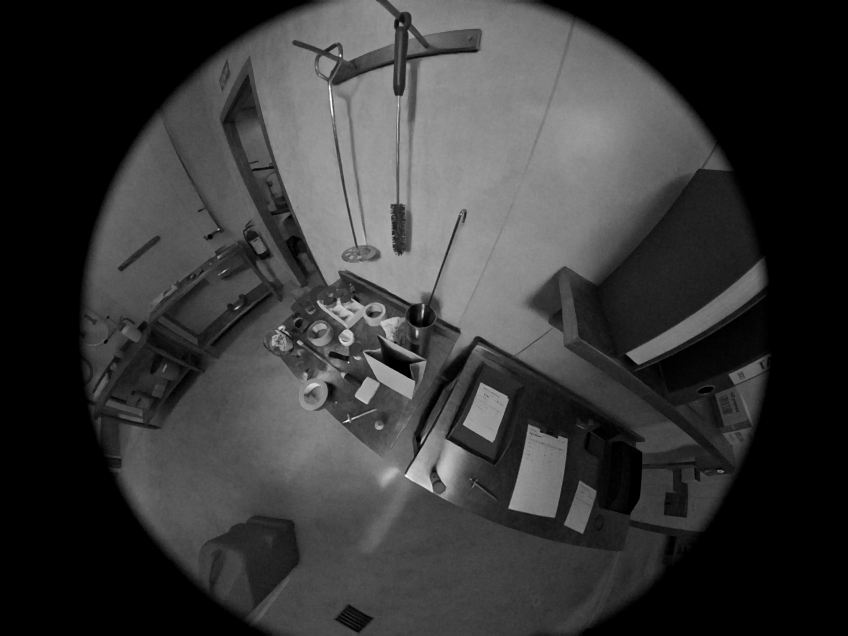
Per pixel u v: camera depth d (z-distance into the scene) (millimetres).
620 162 113
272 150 429
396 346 390
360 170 383
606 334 184
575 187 189
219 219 904
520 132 172
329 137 320
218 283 1181
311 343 605
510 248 355
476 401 516
